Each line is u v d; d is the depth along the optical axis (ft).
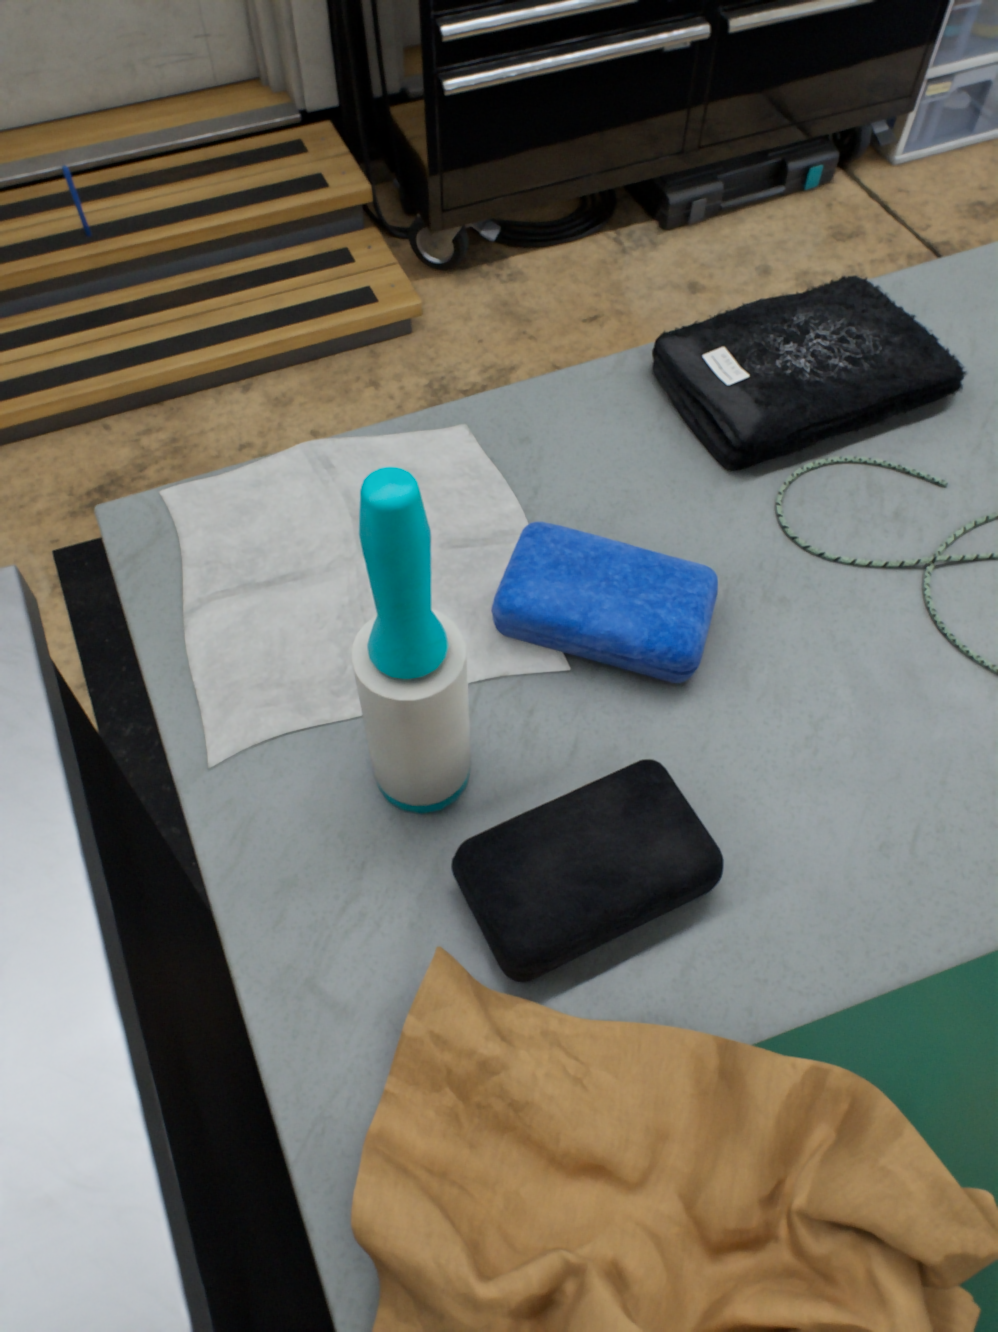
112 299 6.735
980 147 8.317
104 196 6.865
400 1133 1.567
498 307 7.170
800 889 1.802
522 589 1.999
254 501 2.288
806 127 7.382
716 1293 1.438
